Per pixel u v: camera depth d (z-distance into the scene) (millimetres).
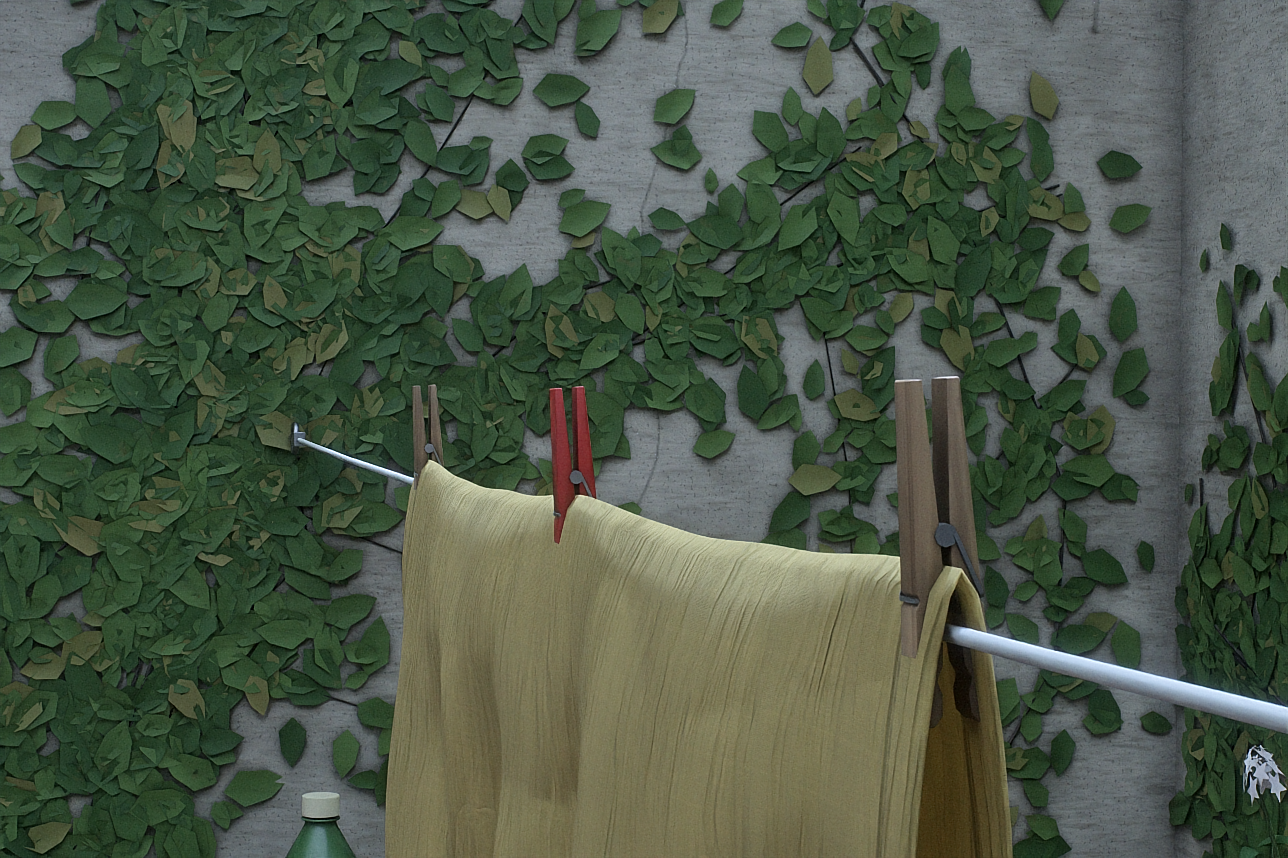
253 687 2095
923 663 501
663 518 2186
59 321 2056
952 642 500
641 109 2178
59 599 2062
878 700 525
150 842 2079
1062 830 2280
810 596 579
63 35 2059
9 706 2049
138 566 2071
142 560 2071
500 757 990
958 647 510
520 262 2153
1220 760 2201
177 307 2078
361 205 2120
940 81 2245
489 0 2142
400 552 2129
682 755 644
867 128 2223
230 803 2093
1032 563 2265
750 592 626
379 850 2129
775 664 587
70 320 2057
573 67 2163
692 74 2189
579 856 742
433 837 1152
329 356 2108
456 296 2137
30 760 2053
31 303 2050
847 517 2221
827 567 578
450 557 1076
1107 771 2290
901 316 2232
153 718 2076
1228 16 2210
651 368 2178
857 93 2226
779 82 2208
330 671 2113
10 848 2048
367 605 2120
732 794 601
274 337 2097
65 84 2060
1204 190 2255
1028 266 2261
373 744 2126
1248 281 2164
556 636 873
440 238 2136
